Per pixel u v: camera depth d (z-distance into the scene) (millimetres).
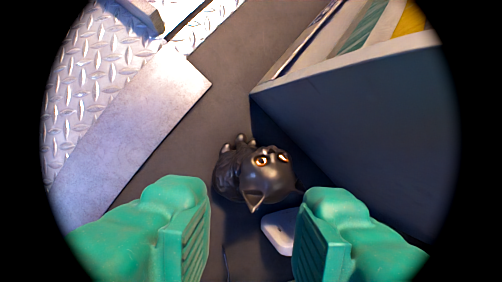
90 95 231
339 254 53
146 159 261
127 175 253
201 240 80
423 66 84
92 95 232
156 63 250
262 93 264
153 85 252
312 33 272
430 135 116
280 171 200
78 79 230
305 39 269
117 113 239
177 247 53
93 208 239
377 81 116
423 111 106
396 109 122
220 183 263
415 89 99
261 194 197
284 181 199
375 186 259
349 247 53
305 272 70
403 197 221
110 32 242
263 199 193
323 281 53
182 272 54
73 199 227
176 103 266
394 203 258
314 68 165
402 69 96
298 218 85
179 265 53
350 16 324
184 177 87
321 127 228
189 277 62
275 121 327
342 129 197
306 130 267
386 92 117
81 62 233
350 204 73
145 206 71
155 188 74
